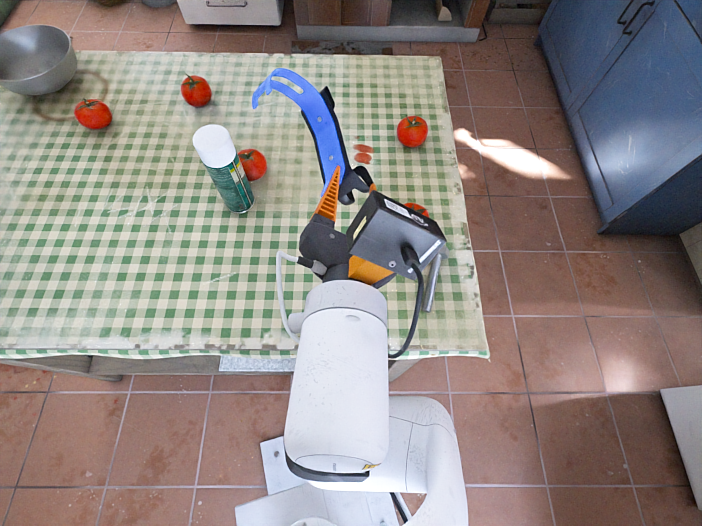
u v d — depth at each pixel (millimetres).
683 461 1196
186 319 638
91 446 1217
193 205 740
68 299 650
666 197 1339
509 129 1869
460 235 721
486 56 2113
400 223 260
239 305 651
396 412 290
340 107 867
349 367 244
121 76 899
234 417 1263
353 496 594
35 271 672
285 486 1167
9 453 1204
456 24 2093
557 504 1170
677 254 1572
